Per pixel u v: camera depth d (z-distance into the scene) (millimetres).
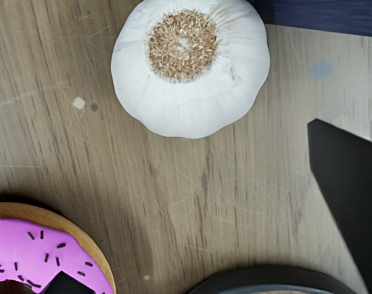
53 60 178
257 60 136
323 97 183
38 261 173
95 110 185
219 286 204
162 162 194
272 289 198
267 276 203
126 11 171
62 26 173
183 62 137
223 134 189
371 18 92
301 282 200
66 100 184
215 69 134
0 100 184
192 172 196
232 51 134
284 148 191
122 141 191
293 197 200
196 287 213
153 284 219
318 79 180
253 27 136
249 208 203
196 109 140
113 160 194
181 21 138
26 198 201
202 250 211
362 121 187
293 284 198
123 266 215
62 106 185
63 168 195
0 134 190
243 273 207
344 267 214
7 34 174
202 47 136
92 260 182
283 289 198
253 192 199
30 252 172
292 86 181
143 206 202
